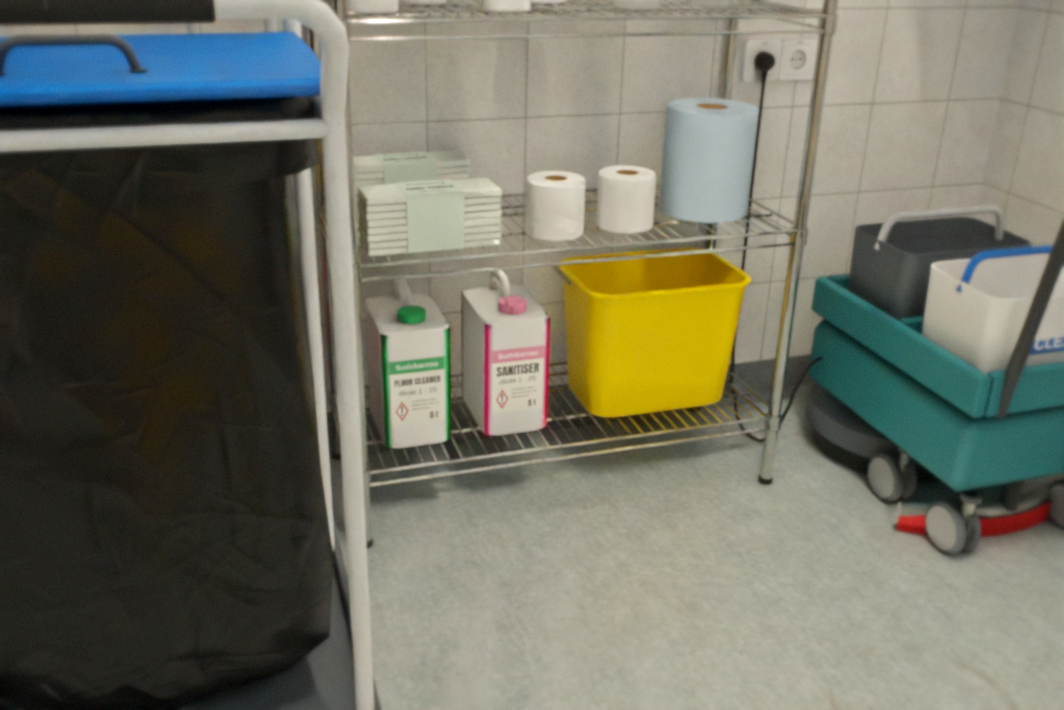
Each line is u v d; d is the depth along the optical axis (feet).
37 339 3.264
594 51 6.638
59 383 3.342
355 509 3.743
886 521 6.602
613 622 5.626
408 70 6.326
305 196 4.388
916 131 7.634
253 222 3.343
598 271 6.954
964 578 6.065
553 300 7.273
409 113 6.434
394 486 6.852
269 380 3.558
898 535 6.459
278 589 3.896
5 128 2.960
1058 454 6.101
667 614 5.699
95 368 3.367
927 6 7.244
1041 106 7.369
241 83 3.039
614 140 6.927
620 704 5.058
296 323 3.644
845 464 7.220
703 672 5.280
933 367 6.043
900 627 5.643
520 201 6.896
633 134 6.952
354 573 3.857
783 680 5.240
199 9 2.704
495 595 5.818
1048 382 5.834
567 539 6.337
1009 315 5.720
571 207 5.856
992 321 5.757
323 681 4.414
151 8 2.668
